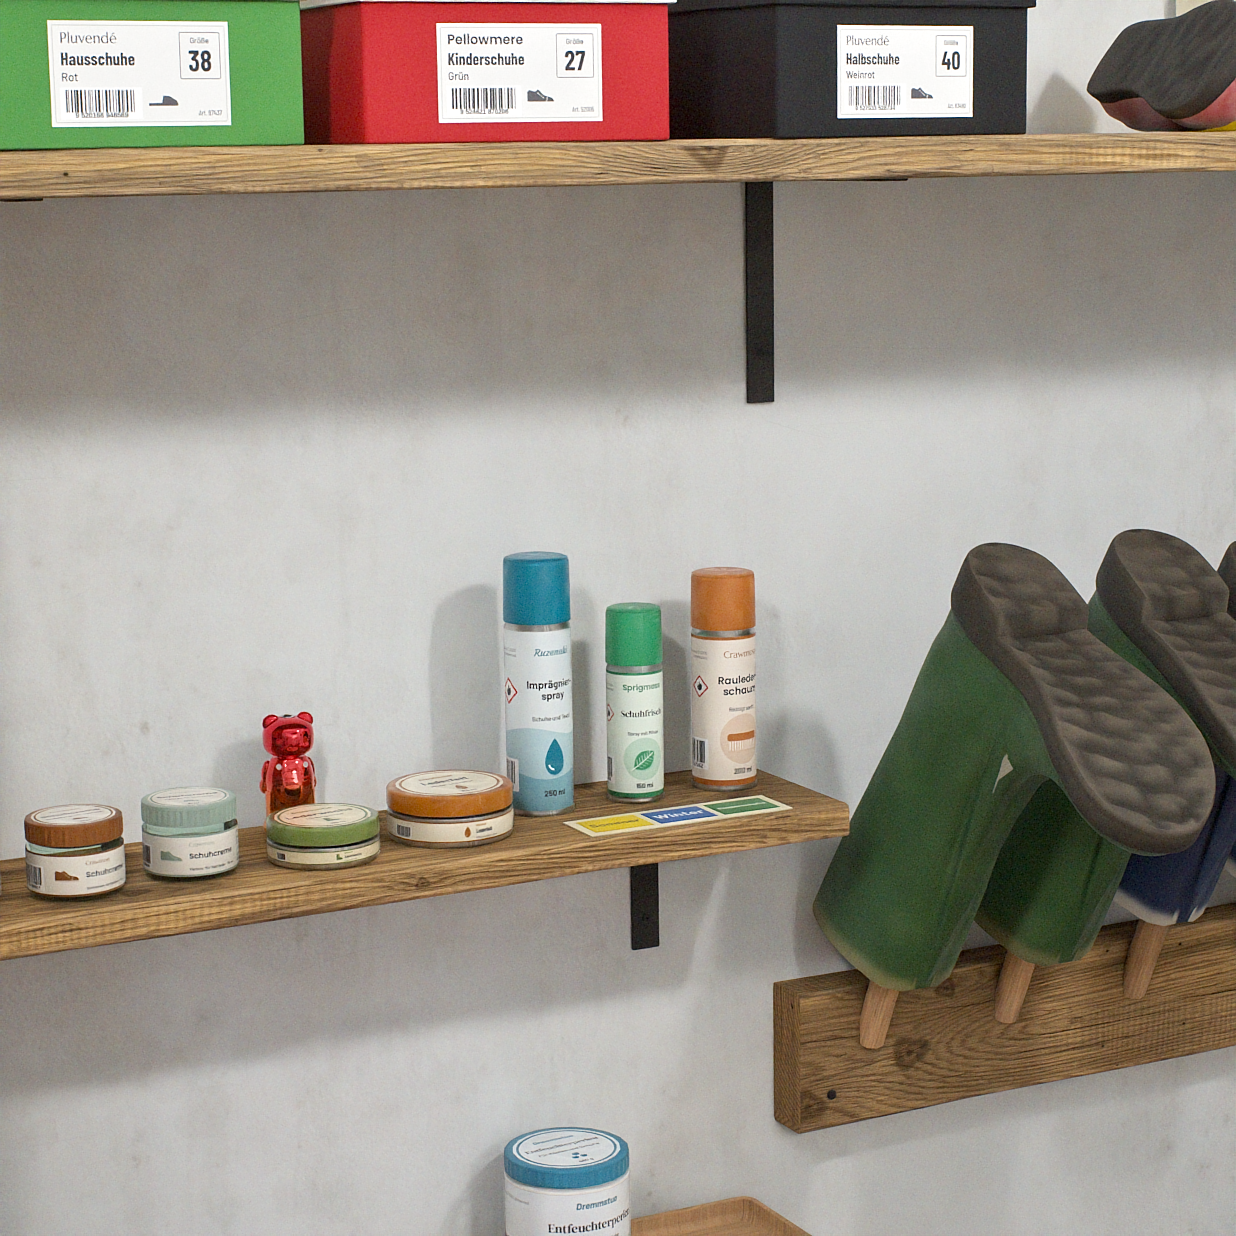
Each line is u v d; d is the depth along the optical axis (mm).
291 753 2012
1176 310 2388
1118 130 2333
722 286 2181
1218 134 1974
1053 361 2336
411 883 1943
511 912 2176
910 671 2315
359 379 2052
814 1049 2272
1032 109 2290
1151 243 2365
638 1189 2267
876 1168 2374
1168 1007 2438
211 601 2024
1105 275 2348
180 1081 2068
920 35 1849
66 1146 2034
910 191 2247
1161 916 2333
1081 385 2353
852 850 2202
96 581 1983
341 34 1710
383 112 1688
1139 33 2171
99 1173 2049
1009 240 2298
